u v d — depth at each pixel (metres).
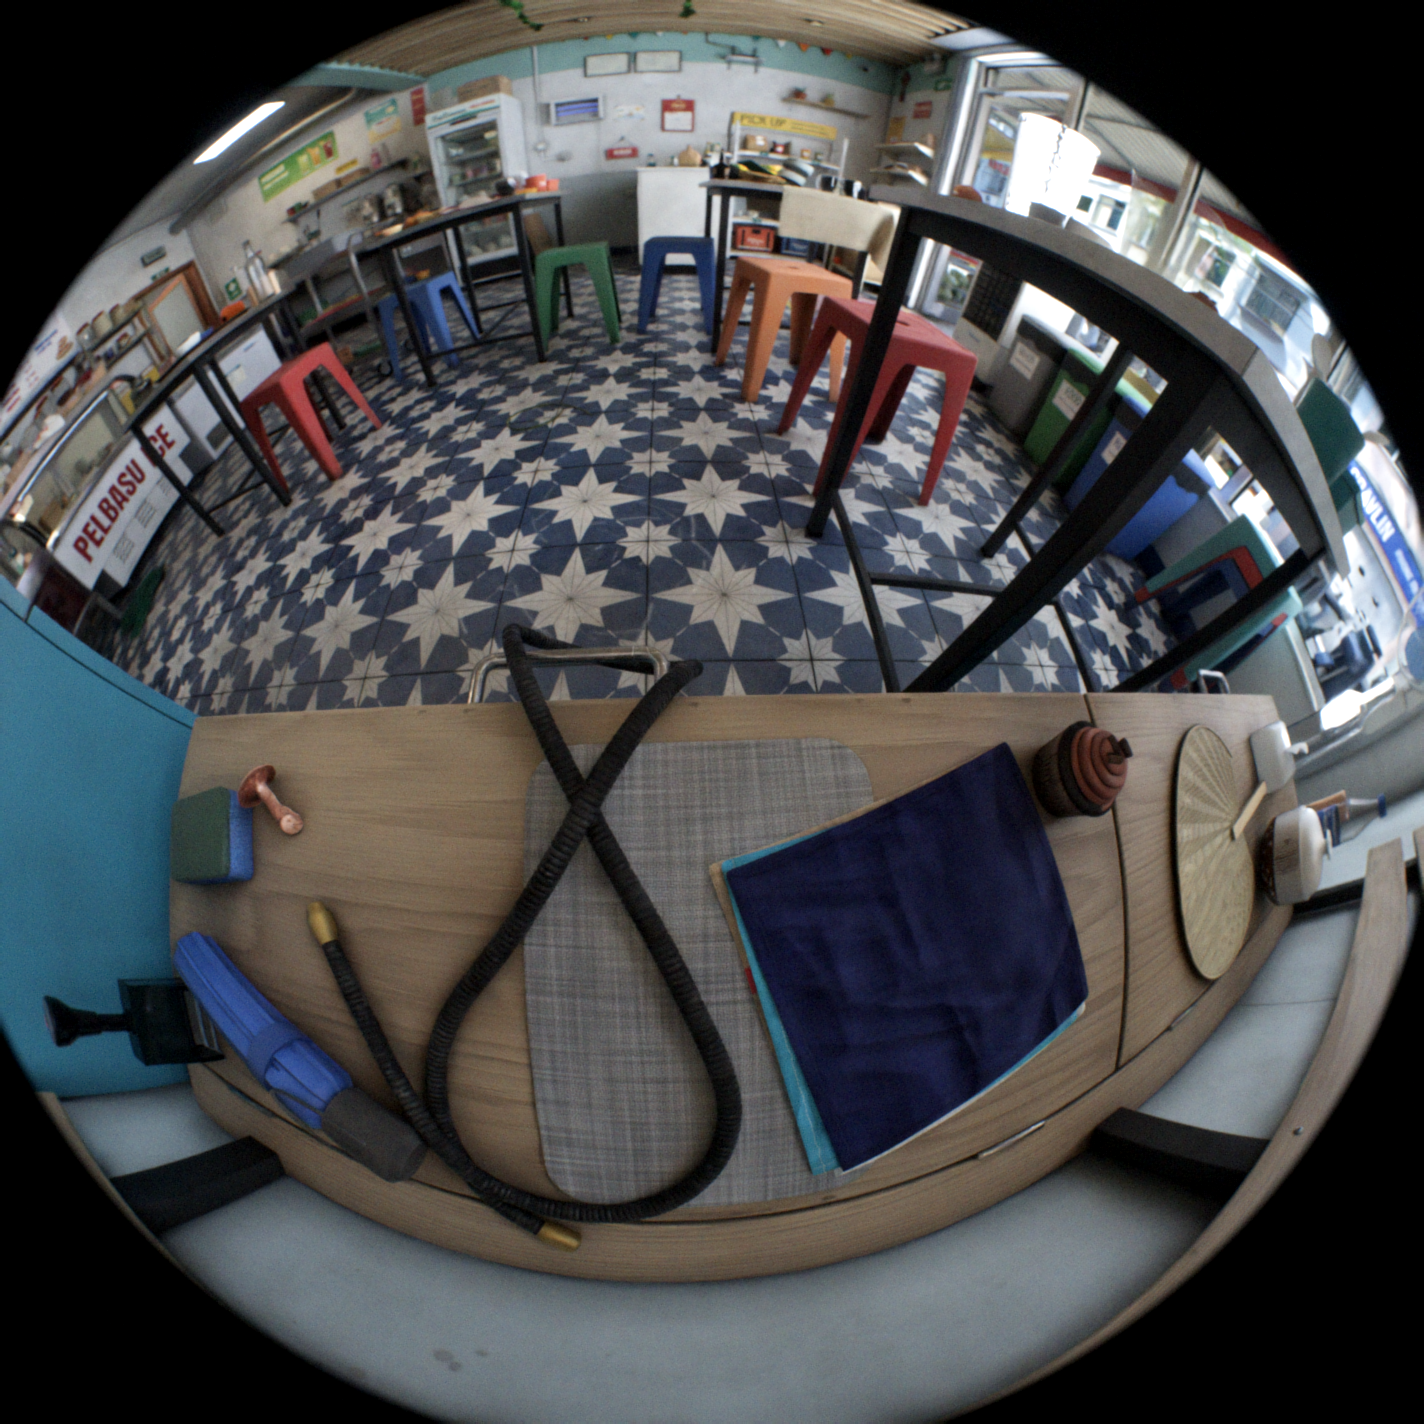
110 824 0.130
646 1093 0.163
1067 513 1.055
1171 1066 0.124
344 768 0.222
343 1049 0.154
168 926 0.174
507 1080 0.162
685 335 1.369
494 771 0.226
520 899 0.185
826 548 0.880
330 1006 0.164
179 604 0.846
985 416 1.273
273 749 0.223
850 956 0.189
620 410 1.086
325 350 0.723
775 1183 0.139
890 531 0.915
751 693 0.744
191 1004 0.133
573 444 1.013
